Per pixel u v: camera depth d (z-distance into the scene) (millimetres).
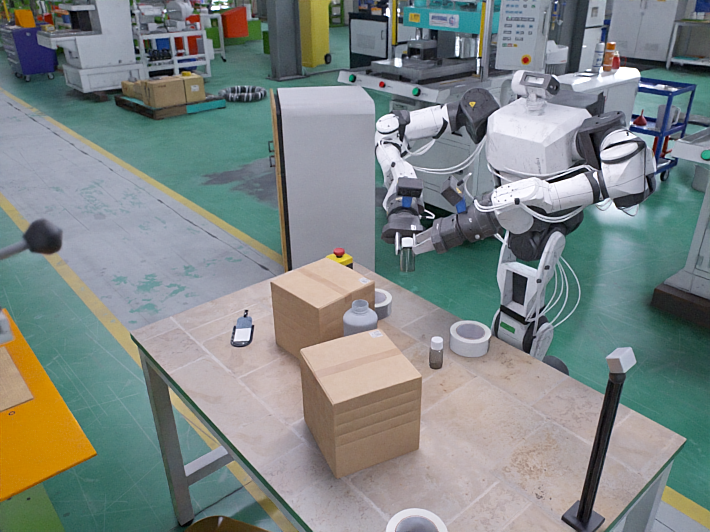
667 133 4882
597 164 1554
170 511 2140
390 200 1633
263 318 1796
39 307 3393
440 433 1361
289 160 3201
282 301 1573
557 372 1561
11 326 1775
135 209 4720
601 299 3471
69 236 4261
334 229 3437
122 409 2624
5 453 1319
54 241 498
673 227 4402
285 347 1645
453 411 1427
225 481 2262
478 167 3885
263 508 2150
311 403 1301
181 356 1625
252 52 12650
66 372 2859
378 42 9464
